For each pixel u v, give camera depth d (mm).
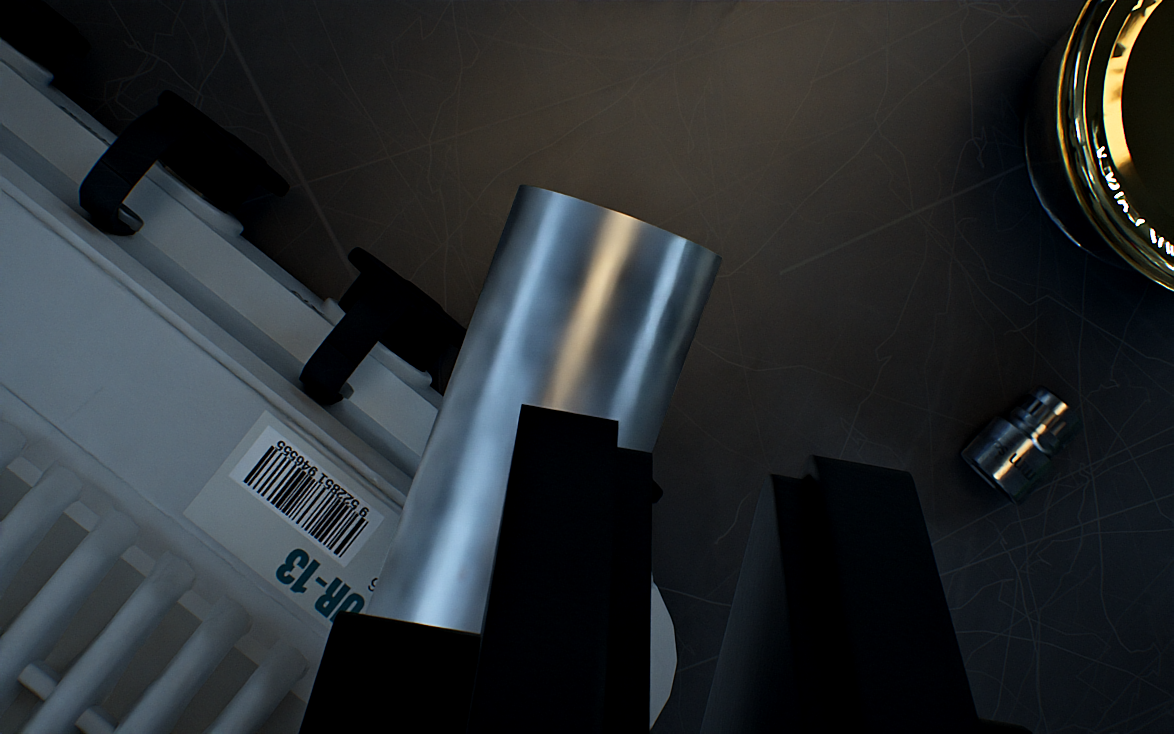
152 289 339
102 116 421
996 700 430
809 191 425
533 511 79
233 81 421
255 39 421
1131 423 428
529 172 423
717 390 426
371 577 340
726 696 91
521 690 66
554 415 88
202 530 339
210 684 339
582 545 77
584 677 68
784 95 424
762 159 424
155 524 340
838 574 78
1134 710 431
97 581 336
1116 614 430
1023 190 426
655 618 377
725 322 426
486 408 268
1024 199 426
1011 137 425
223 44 421
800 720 70
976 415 428
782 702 75
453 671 80
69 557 331
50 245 337
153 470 339
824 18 424
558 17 422
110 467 338
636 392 270
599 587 74
